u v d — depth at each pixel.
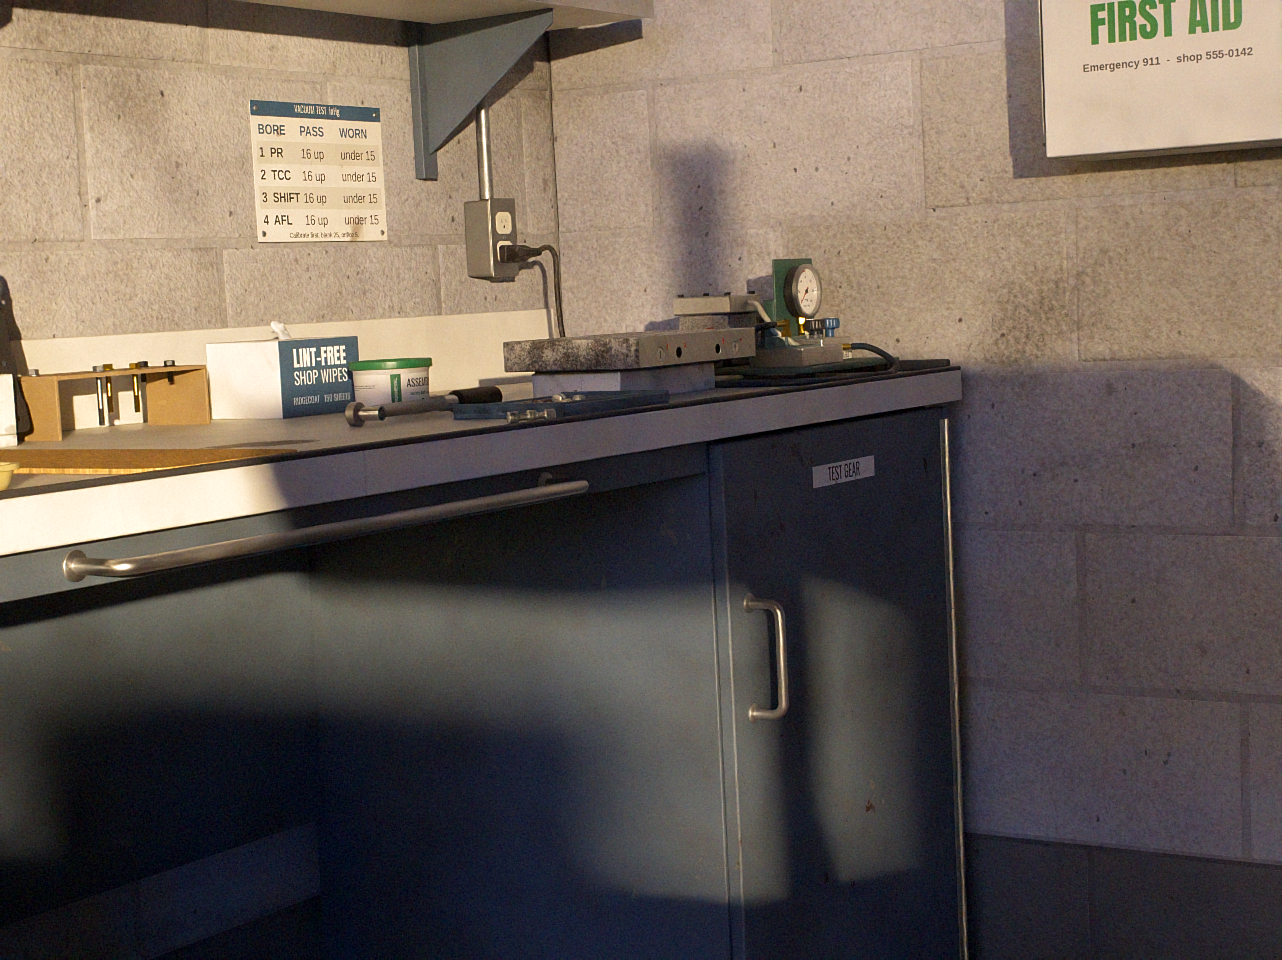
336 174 2.729
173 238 2.505
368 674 2.586
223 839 2.505
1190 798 2.687
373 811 2.604
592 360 2.358
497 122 3.010
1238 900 2.667
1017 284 2.746
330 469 1.758
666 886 2.378
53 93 2.351
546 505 2.416
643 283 3.056
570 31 3.081
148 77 2.466
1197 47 2.447
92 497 1.548
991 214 2.758
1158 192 2.636
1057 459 2.740
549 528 2.417
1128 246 2.661
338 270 2.738
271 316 2.638
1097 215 2.679
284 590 2.587
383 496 1.859
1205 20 2.439
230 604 2.511
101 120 2.408
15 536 1.490
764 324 2.577
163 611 2.424
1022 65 2.713
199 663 2.471
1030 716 2.796
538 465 1.994
